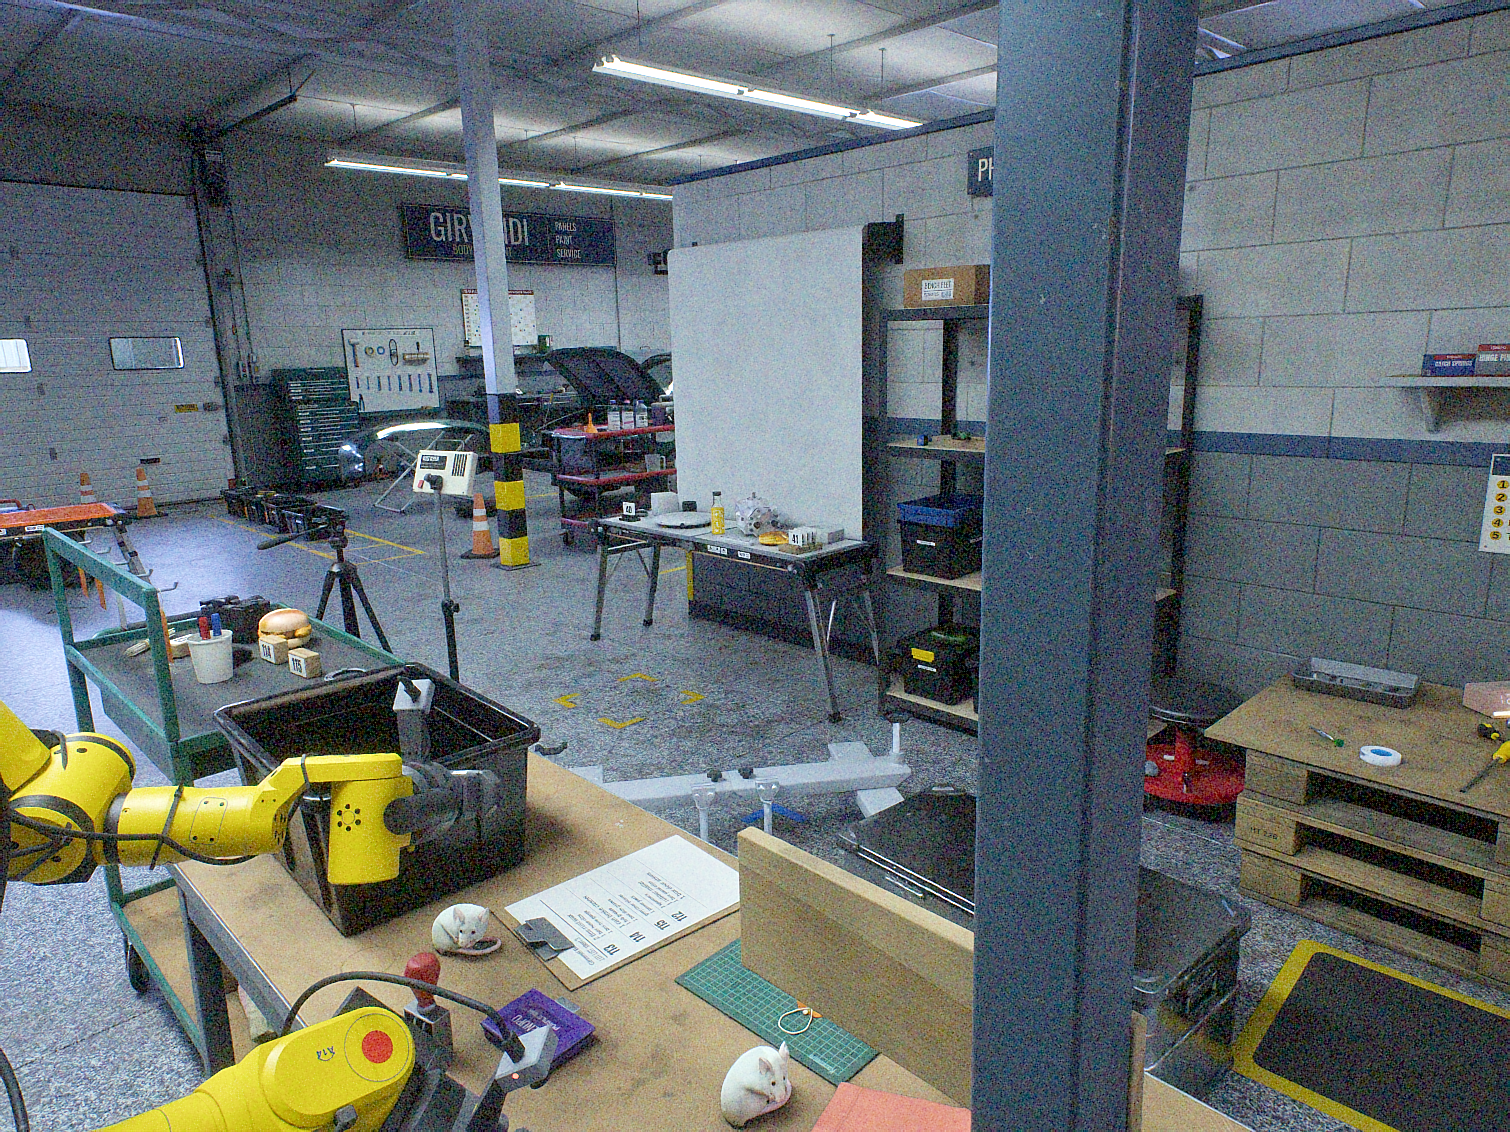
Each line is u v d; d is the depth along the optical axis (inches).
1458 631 116.13
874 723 155.36
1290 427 125.01
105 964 100.74
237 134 398.44
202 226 390.57
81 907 111.17
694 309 188.91
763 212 183.04
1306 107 118.17
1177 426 134.99
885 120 315.14
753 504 172.53
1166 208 16.15
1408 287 113.92
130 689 80.52
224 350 405.23
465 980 48.30
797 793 118.43
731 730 154.18
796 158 174.56
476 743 62.07
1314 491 124.30
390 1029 28.60
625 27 278.55
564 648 197.91
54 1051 88.75
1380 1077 80.90
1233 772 127.03
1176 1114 39.12
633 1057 42.81
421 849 53.70
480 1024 44.22
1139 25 14.70
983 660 18.38
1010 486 17.33
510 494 265.63
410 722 42.28
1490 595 113.36
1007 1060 19.62
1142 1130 38.39
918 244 159.88
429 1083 29.04
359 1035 27.91
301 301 423.24
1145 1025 20.52
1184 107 16.06
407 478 459.17
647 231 542.71
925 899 86.53
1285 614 129.21
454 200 464.01
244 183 402.39
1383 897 96.69
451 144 434.07
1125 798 18.32
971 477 160.05
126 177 375.04
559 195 501.97
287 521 323.81
